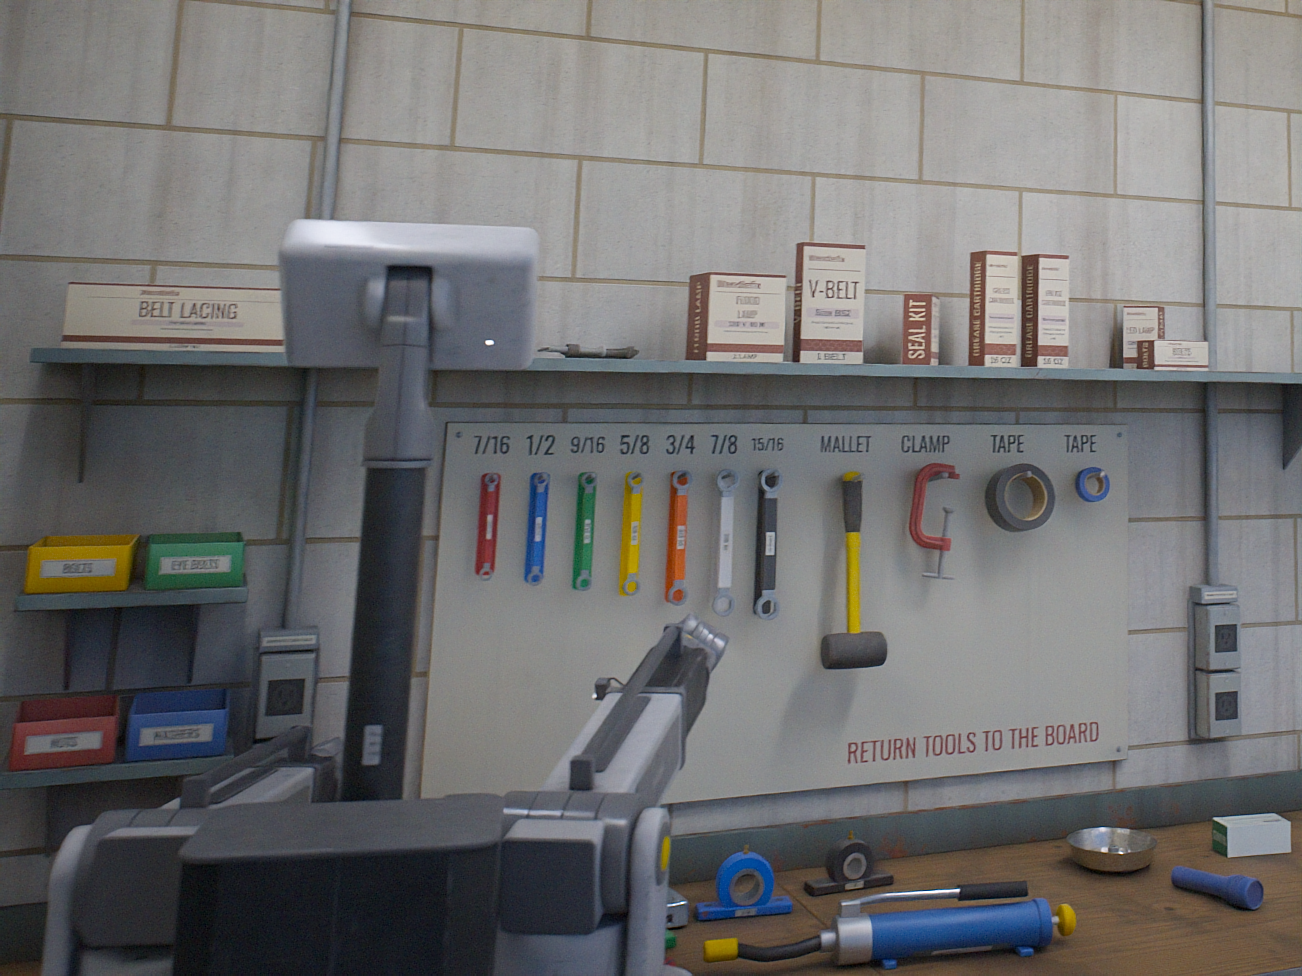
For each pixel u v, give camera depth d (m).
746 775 2.639
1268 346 3.217
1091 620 2.946
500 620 2.513
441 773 2.444
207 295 2.250
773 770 2.659
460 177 2.599
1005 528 2.850
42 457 2.296
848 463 2.792
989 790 2.829
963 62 3.019
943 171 2.968
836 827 2.682
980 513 2.884
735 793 2.627
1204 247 3.187
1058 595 2.925
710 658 2.009
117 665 2.298
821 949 2.205
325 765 1.796
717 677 2.642
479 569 2.510
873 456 2.814
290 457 2.433
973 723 2.820
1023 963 2.236
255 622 2.380
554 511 2.571
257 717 2.312
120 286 2.213
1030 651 2.886
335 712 2.408
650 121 2.747
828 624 2.735
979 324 2.790
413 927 1.209
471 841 1.230
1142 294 3.111
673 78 2.775
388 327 1.445
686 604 2.638
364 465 1.432
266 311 2.275
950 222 2.959
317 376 2.441
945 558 2.798
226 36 2.482
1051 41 3.108
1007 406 2.953
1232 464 3.141
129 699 2.298
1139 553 3.025
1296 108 3.334
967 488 2.880
